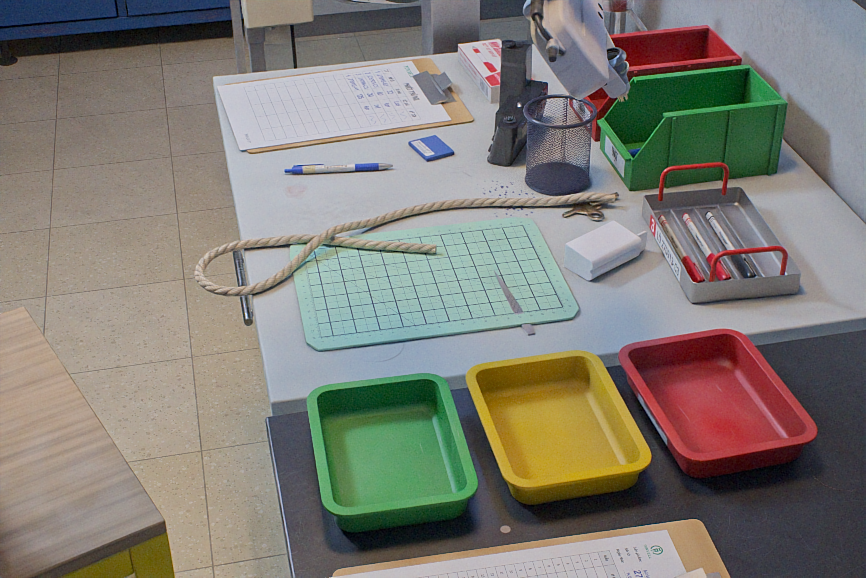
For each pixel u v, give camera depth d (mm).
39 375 1397
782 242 1528
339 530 1112
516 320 1396
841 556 1079
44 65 3886
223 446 2425
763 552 1084
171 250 3006
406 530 1111
